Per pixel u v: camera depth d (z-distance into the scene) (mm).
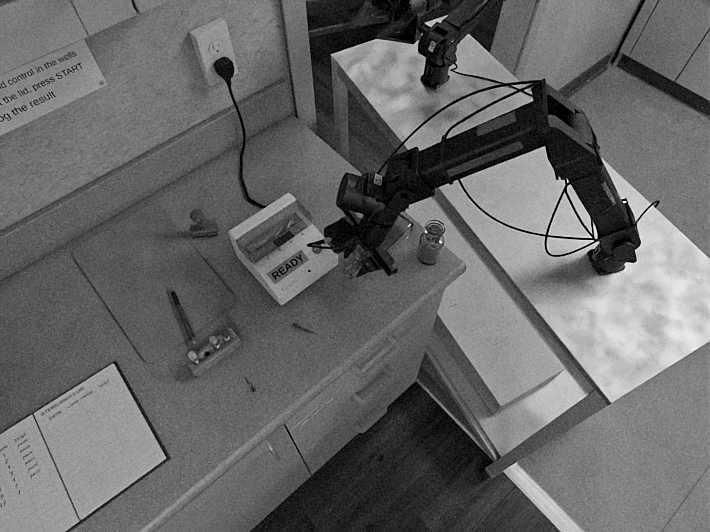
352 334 939
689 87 2475
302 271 957
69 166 955
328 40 2859
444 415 1747
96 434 836
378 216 851
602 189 757
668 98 2598
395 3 956
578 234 1009
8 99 801
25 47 472
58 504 781
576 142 658
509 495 1613
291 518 1579
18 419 857
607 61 2675
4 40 457
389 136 1196
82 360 912
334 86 1387
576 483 1630
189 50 965
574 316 914
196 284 992
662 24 2404
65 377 896
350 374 1054
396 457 1674
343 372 917
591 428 1722
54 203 977
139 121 993
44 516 772
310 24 2939
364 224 885
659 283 950
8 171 881
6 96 796
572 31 2130
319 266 968
